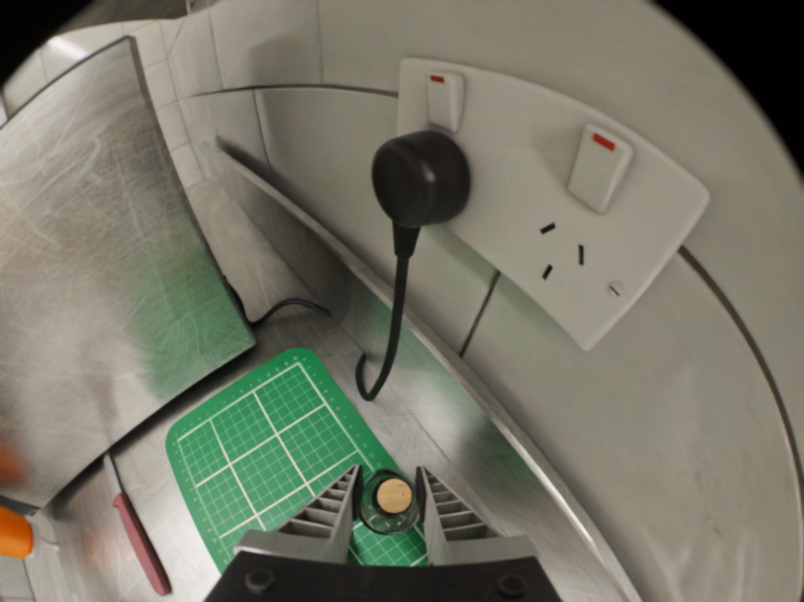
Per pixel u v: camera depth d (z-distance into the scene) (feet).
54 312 0.339
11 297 0.229
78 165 0.197
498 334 0.458
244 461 0.757
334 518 0.321
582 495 0.446
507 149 0.214
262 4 0.211
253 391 0.848
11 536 0.319
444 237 0.432
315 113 0.454
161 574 0.583
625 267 0.188
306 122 0.501
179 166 2.505
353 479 0.432
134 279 0.451
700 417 0.187
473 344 0.534
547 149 0.179
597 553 0.367
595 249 0.207
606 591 0.363
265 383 0.860
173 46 0.761
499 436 0.486
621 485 0.345
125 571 0.583
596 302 0.239
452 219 0.349
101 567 0.571
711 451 0.178
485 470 0.604
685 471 0.222
